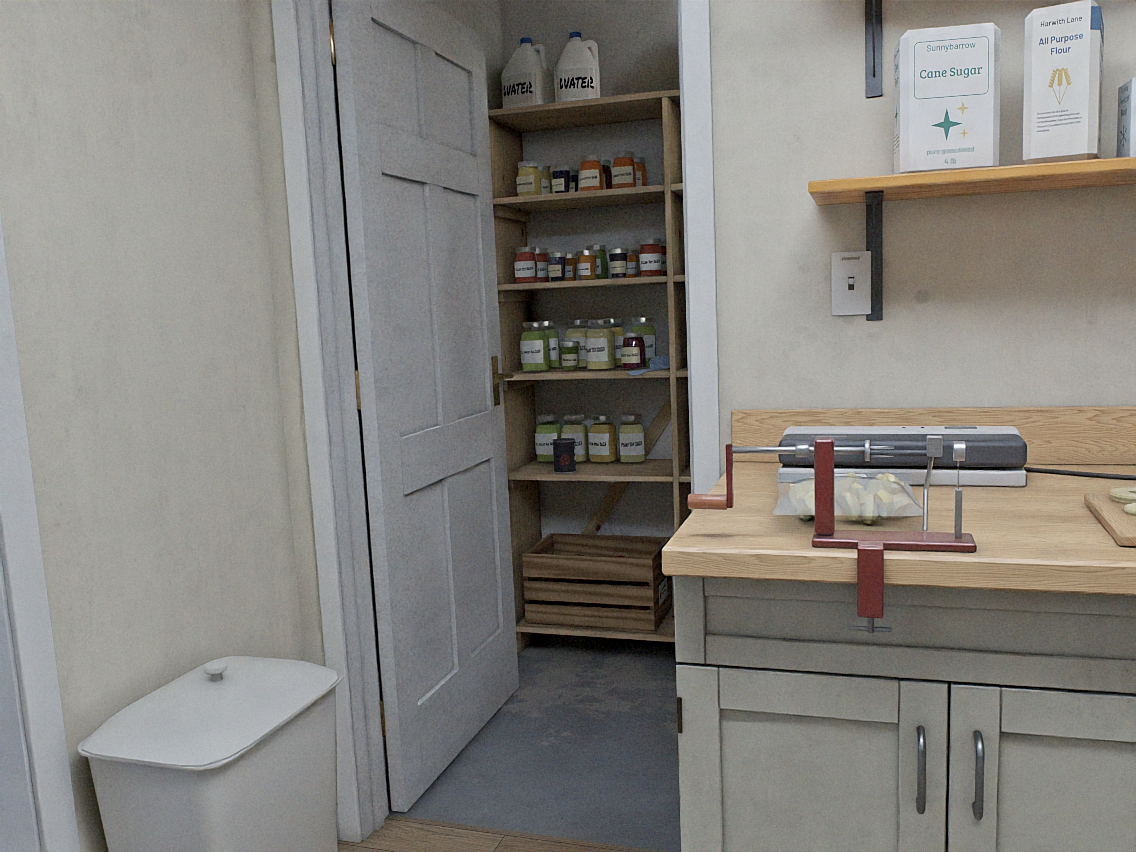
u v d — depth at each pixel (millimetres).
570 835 2213
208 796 1468
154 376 1743
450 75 2606
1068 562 1071
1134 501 1252
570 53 3095
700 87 1738
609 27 3258
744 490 1544
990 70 1468
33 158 1488
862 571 1127
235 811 1503
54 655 1511
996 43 1465
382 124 2245
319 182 2046
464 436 2665
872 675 1215
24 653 1457
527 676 3181
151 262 1735
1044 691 1155
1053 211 1608
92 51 1600
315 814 1732
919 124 1500
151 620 1736
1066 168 1381
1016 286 1642
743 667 1273
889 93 1657
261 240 2049
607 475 3145
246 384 2001
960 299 1672
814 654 1232
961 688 1182
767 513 1373
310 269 2034
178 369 1804
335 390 2108
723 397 1823
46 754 1495
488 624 2867
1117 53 1546
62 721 1525
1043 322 1637
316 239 2036
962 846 1210
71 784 1543
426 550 2469
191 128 1836
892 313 1709
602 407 3465
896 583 1129
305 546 2157
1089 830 1168
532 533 3509
